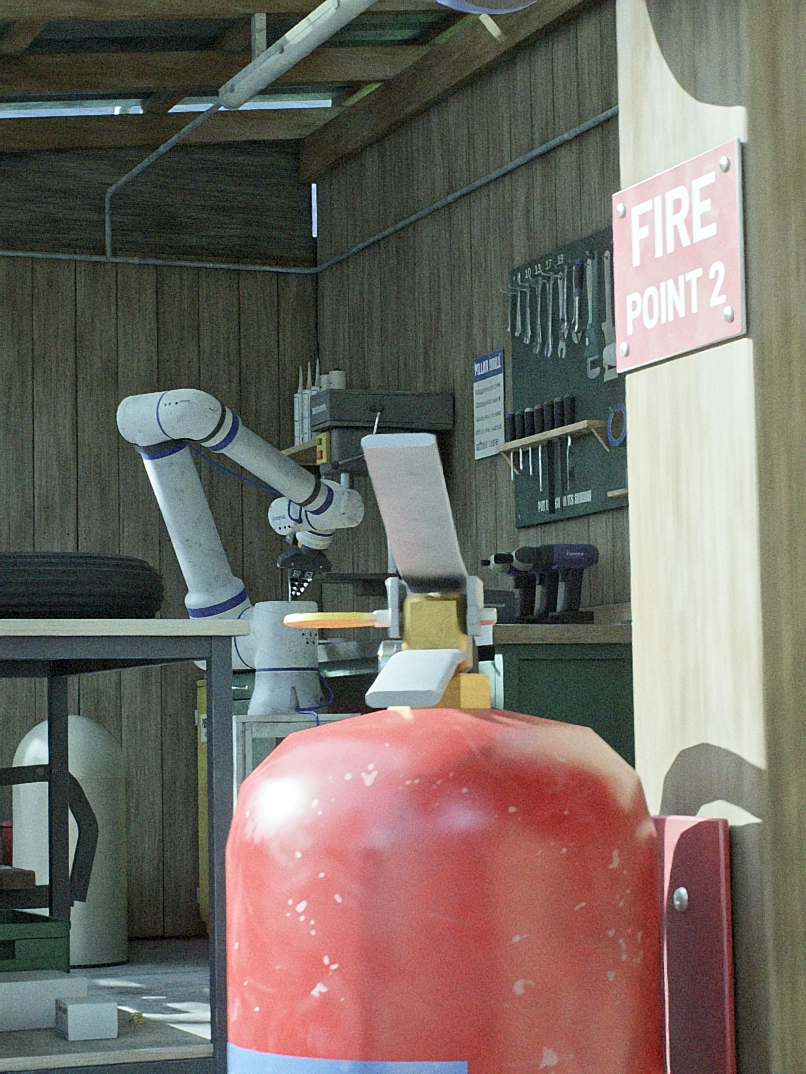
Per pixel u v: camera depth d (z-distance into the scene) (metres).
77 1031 3.447
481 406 7.221
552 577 6.515
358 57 7.795
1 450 8.088
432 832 0.786
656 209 0.924
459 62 7.306
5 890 4.388
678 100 0.915
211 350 8.392
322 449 7.318
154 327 8.321
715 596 0.884
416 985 0.781
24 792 7.261
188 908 8.203
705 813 0.889
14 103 8.182
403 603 0.850
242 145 8.531
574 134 6.645
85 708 8.126
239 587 6.230
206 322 8.393
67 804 4.239
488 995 0.781
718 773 0.881
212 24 7.478
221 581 6.208
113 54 7.489
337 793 0.799
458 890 0.783
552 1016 0.787
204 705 8.170
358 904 0.788
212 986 3.384
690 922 0.885
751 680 0.860
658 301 0.922
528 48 6.965
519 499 6.931
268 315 8.480
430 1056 0.778
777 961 0.849
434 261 7.582
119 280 8.288
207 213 8.462
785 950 0.849
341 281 8.334
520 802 0.792
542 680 5.511
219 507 8.357
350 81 7.784
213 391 8.382
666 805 0.916
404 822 0.788
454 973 0.781
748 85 0.873
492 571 7.151
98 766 7.256
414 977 0.781
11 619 3.285
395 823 0.788
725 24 0.883
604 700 5.566
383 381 7.967
